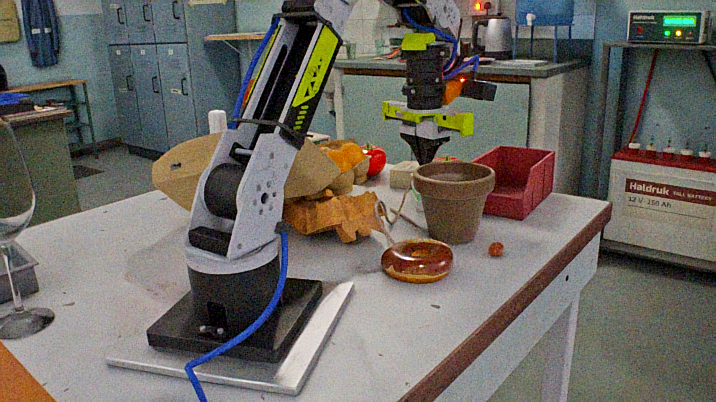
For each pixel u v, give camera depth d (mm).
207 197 543
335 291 630
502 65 2276
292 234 825
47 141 2170
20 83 4333
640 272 2262
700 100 2249
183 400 466
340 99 2864
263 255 532
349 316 593
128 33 4202
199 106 3918
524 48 2685
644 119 2420
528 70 2147
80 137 4779
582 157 2653
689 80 2257
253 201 525
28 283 657
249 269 520
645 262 2349
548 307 762
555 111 2265
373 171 1073
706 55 2177
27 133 2103
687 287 2115
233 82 4114
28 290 659
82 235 851
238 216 513
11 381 489
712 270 2065
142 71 4202
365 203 752
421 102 839
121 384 488
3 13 4063
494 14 2705
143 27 4037
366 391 472
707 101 2232
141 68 4201
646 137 2434
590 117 2577
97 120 4909
